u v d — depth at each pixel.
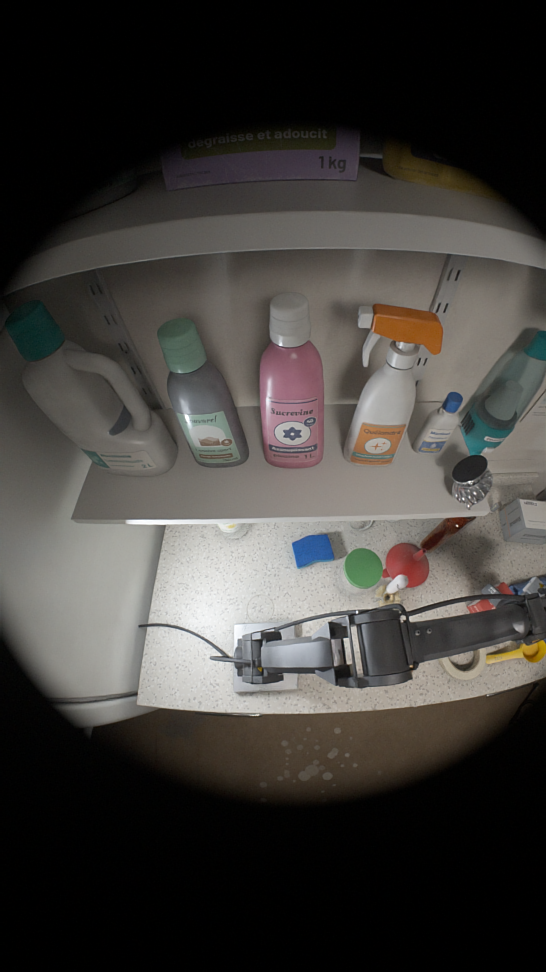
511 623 0.387
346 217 0.136
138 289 0.396
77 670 0.455
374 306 0.297
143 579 0.732
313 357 0.332
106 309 0.404
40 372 0.314
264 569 0.761
